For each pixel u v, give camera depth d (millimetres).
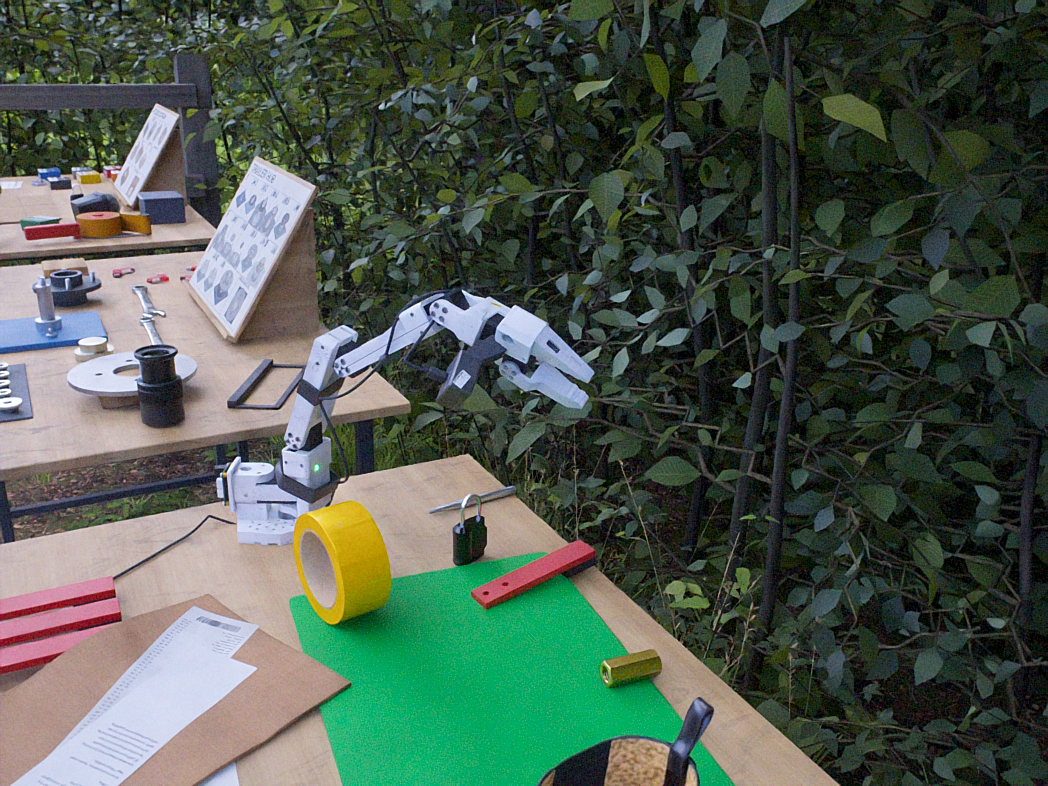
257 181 1999
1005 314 1145
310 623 951
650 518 1787
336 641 925
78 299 1981
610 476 2223
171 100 3780
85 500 2432
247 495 1107
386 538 1120
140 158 3096
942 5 6096
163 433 1385
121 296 2052
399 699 848
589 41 2191
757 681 1630
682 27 2240
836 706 2008
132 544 1093
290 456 1069
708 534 2146
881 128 1165
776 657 1174
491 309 960
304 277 1813
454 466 1306
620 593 1023
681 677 893
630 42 1935
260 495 1107
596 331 1837
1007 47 1228
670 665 909
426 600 994
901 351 1896
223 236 2033
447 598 998
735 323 2373
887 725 1286
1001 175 1195
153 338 1768
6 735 794
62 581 1018
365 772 764
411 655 907
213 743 788
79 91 3621
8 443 1340
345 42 3236
